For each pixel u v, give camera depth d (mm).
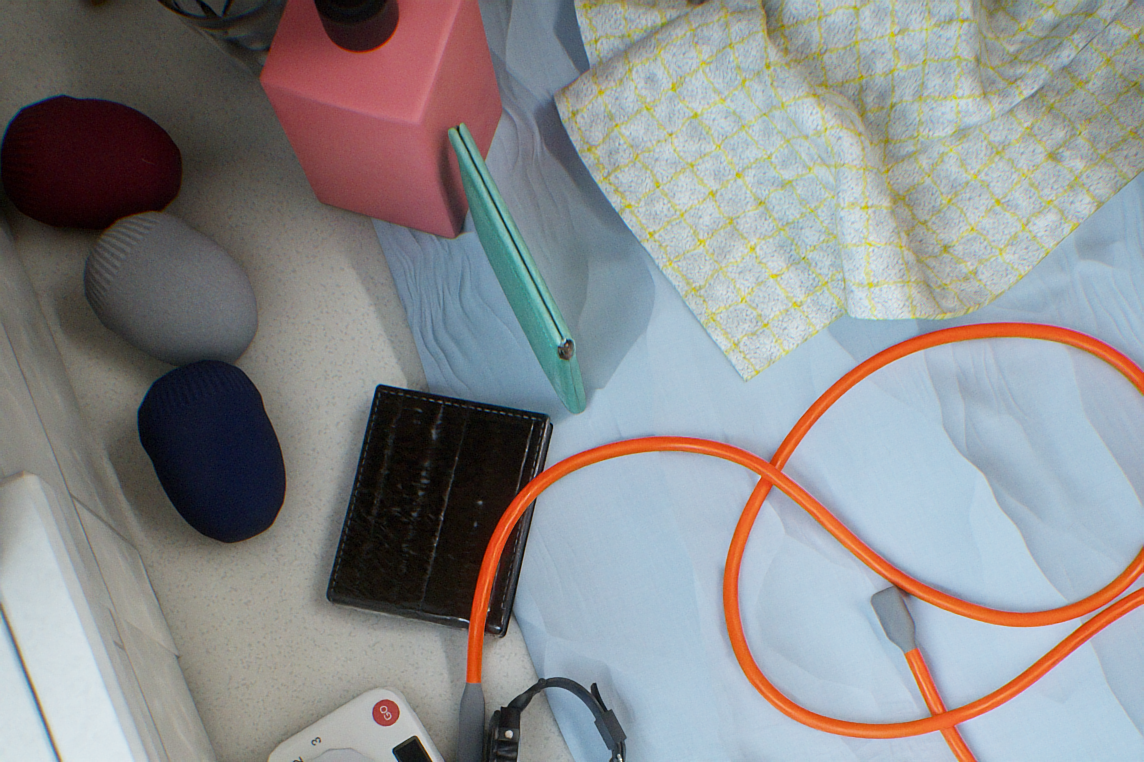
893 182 923
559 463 896
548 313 826
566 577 903
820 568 895
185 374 892
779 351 912
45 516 679
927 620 887
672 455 911
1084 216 912
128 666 791
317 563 916
